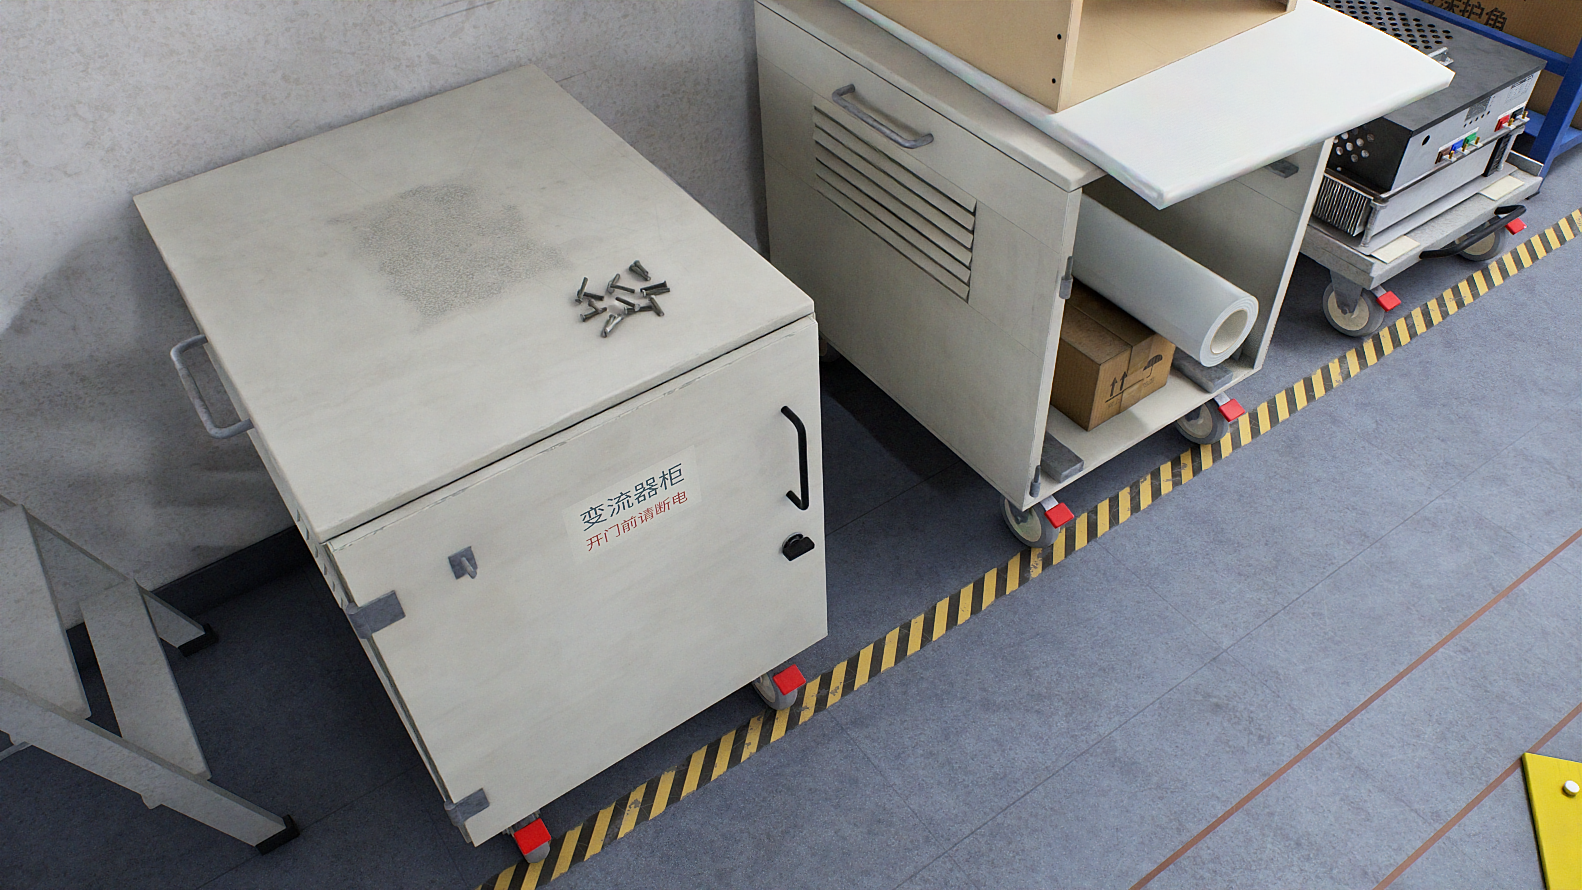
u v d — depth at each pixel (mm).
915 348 1914
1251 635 1869
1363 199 2189
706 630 1501
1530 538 1986
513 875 1635
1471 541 1986
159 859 1673
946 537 2037
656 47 1872
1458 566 1950
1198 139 1455
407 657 1213
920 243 1762
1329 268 2283
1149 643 1866
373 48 1615
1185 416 2134
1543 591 1908
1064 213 1469
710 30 1912
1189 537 2016
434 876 1639
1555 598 1897
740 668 1601
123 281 1600
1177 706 1784
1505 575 1933
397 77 1658
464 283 1335
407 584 1154
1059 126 1486
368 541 1094
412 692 1248
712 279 1323
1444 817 1643
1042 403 1702
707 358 1245
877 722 1785
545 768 1470
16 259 1506
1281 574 1953
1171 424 2211
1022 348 1668
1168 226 2105
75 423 1674
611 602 1356
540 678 1361
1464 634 1855
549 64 1781
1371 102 1514
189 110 1524
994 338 1715
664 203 1435
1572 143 2644
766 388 1298
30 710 1311
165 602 1857
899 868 1621
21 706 1302
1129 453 2162
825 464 2172
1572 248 2542
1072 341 1897
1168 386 2032
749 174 2135
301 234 1418
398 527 1106
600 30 1798
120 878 1655
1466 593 1911
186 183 1510
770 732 1779
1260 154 1437
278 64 1555
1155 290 1825
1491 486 2071
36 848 1692
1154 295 1826
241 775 1763
